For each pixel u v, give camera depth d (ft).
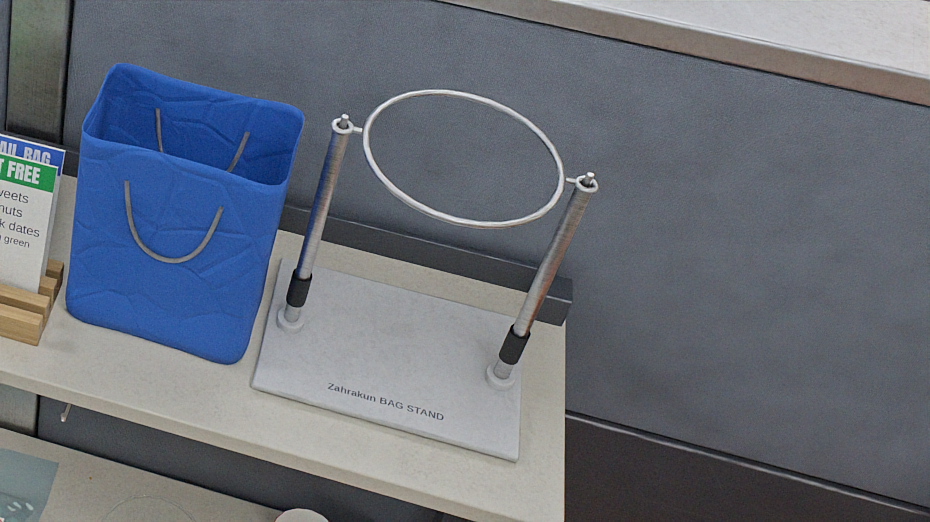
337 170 3.062
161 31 3.493
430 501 3.126
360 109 3.451
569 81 3.208
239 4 3.364
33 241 3.374
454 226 3.598
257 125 3.201
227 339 3.279
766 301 3.434
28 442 4.749
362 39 3.315
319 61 3.397
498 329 3.462
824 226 3.241
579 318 3.665
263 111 3.170
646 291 3.535
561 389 3.360
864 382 3.500
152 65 3.573
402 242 3.626
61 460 4.699
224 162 3.304
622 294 3.566
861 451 3.651
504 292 3.601
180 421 3.231
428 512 4.389
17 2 3.568
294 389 3.282
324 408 3.263
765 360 3.556
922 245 3.190
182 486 4.643
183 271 3.199
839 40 2.996
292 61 3.423
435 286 3.605
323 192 3.108
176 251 3.167
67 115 3.784
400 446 3.205
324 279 3.565
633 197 3.360
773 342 3.510
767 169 3.191
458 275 3.640
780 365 3.551
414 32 3.256
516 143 3.368
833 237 3.253
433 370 3.348
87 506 4.564
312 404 3.265
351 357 3.367
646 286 3.524
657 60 3.100
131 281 3.286
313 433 3.221
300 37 3.369
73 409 4.636
